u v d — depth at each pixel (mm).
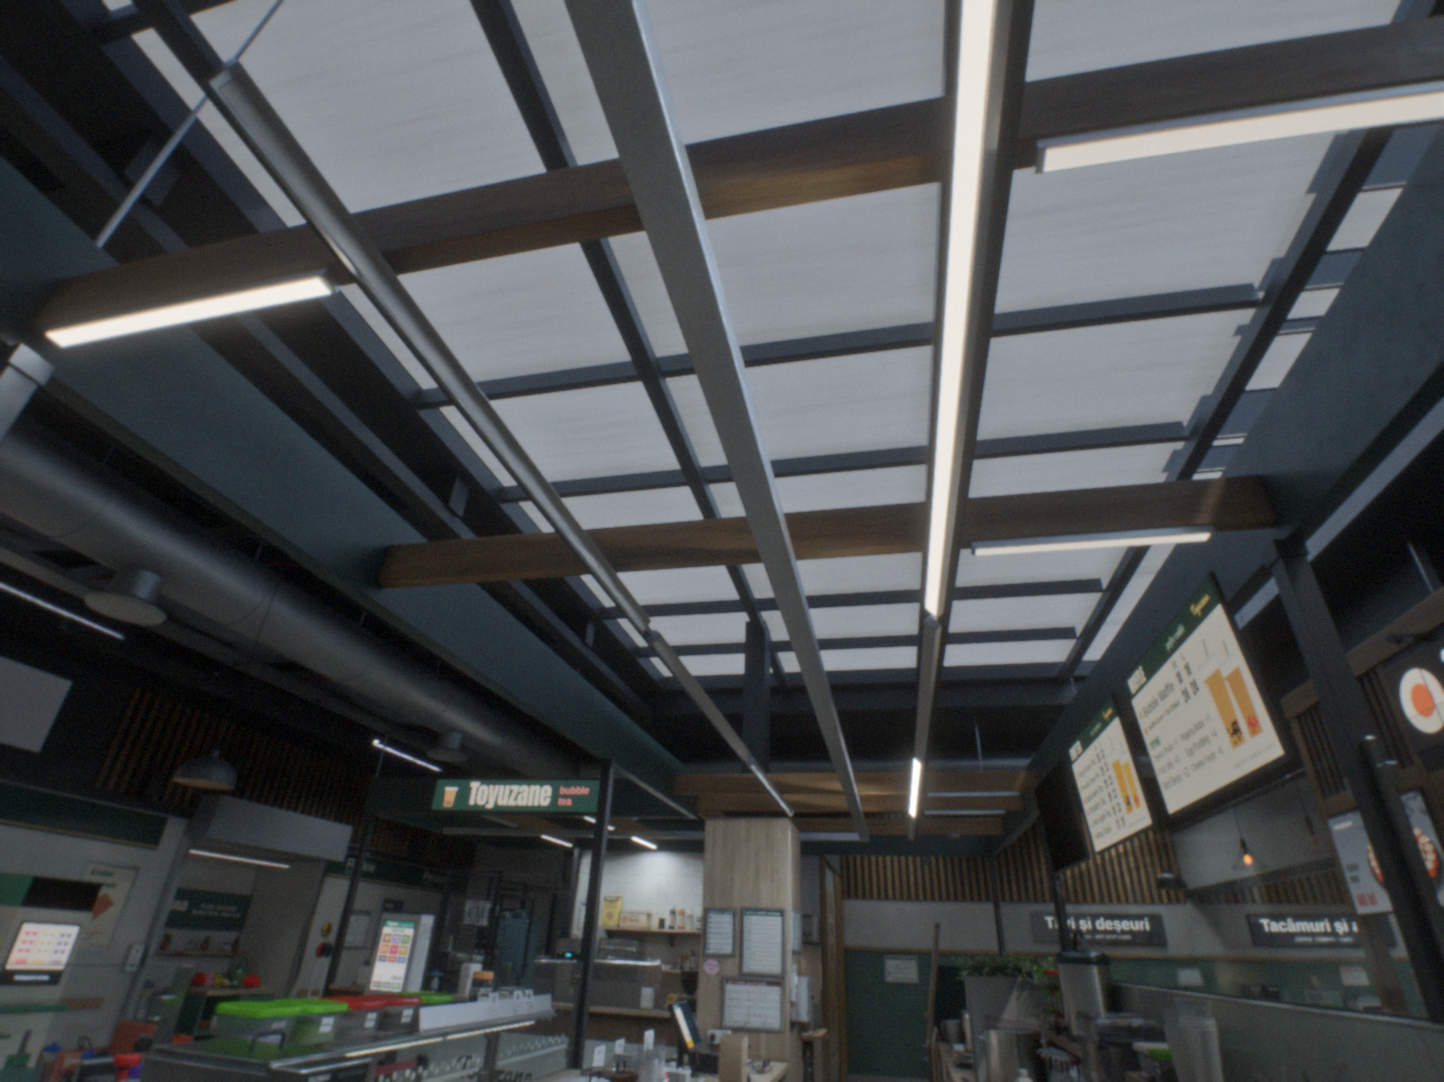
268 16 2012
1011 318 3568
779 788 5137
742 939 5321
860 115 1071
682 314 1192
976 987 3960
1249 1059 1945
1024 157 988
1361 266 1380
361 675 5819
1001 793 4801
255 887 8819
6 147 2883
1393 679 3553
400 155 3017
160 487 5217
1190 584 2285
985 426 4424
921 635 6740
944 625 2337
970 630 7189
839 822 6823
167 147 1683
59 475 3607
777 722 9944
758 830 5693
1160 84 959
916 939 10074
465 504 5255
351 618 7287
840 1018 8898
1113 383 4041
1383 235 1311
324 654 5441
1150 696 2497
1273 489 1765
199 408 1707
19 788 5684
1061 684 7851
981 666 7997
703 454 4802
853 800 4938
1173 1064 2198
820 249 3356
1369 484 4634
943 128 1011
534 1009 2607
